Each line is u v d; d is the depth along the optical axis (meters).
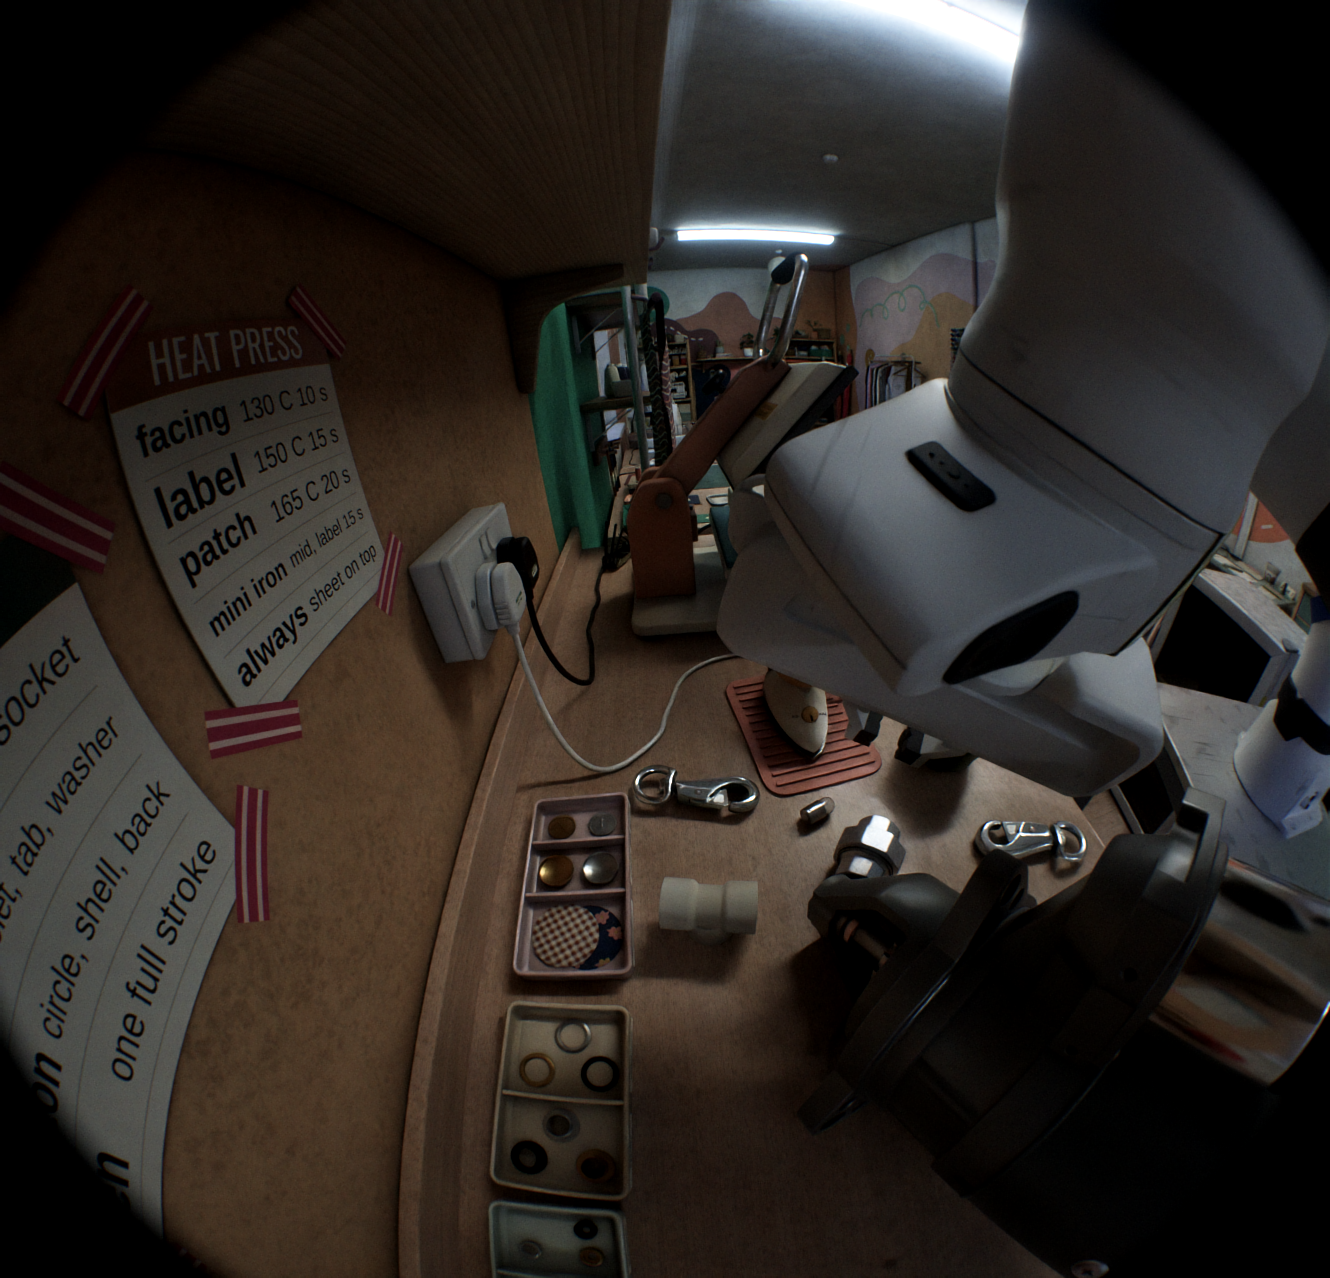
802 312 5.660
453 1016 0.213
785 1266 0.092
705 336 5.900
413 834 0.251
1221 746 0.298
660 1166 0.157
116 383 0.052
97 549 0.061
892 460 0.083
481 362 0.414
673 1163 0.159
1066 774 0.148
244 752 0.131
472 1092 0.192
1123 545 0.058
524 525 0.572
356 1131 0.108
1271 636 0.460
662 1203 0.136
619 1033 0.228
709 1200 0.137
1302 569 0.691
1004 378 0.065
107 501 0.064
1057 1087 0.073
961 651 0.070
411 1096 0.154
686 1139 0.171
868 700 0.183
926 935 0.169
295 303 0.133
